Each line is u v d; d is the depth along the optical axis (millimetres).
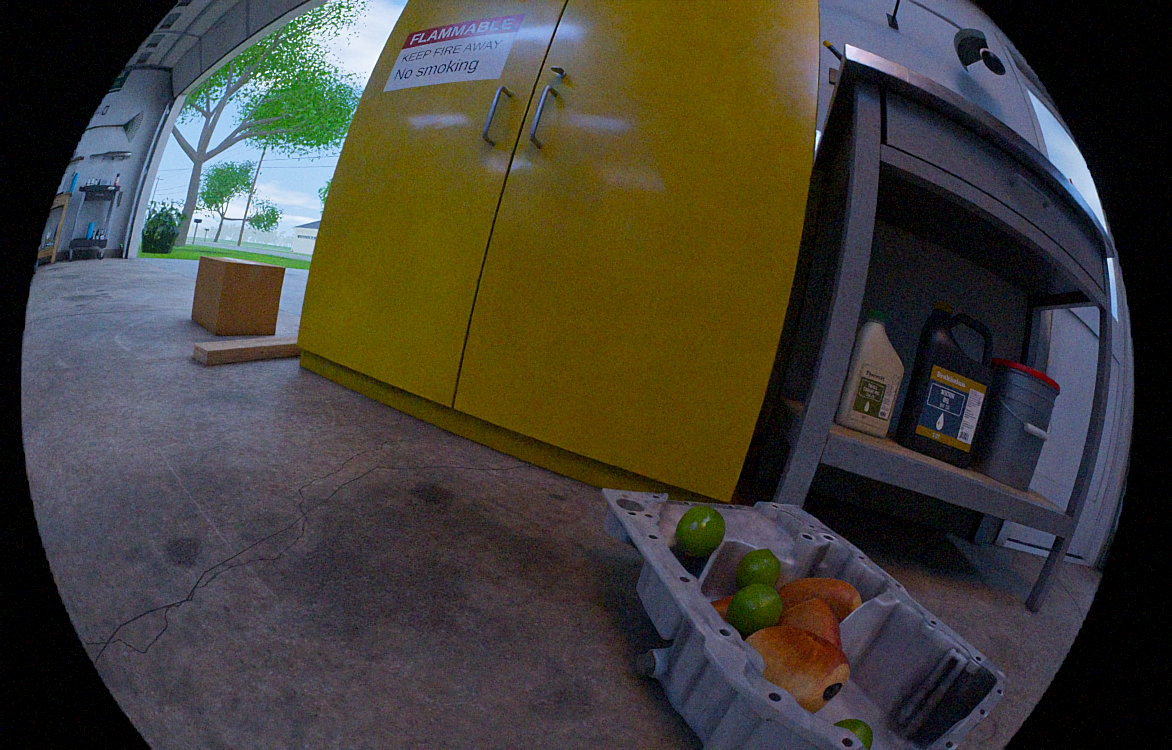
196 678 185
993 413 668
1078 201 311
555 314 810
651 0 678
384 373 954
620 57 719
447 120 854
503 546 559
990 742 159
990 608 506
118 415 457
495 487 730
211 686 188
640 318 761
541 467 871
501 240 833
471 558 512
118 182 2538
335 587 378
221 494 436
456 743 248
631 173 741
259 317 1282
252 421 670
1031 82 550
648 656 362
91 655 82
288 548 404
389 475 661
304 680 250
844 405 780
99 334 728
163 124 2794
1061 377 828
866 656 358
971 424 644
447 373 896
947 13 655
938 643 278
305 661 270
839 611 391
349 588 386
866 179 563
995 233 590
